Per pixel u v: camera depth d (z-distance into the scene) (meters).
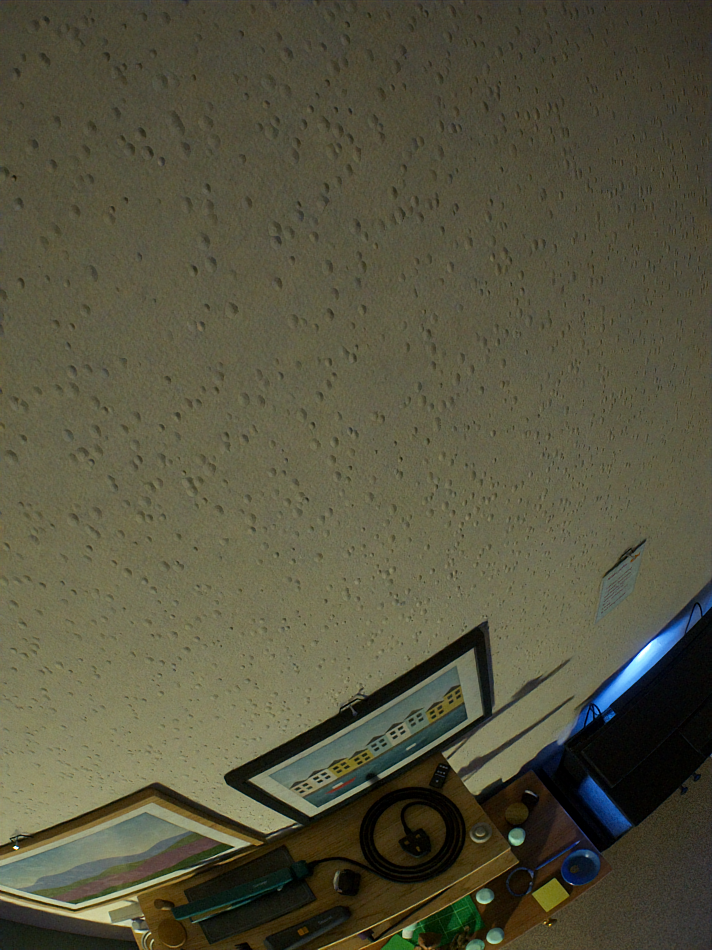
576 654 0.974
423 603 0.597
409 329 0.394
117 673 0.442
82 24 0.177
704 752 0.990
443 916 1.087
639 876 1.493
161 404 0.336
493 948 0.977
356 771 0.773
